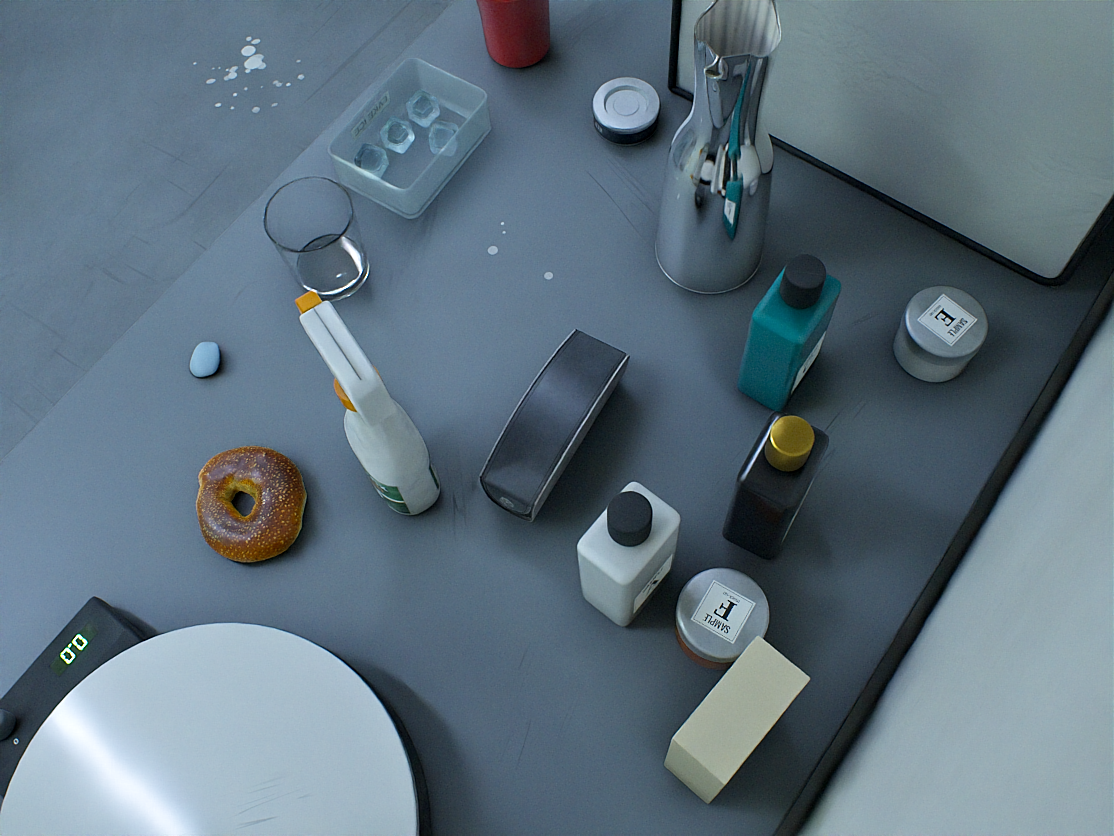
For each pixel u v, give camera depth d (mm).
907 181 984
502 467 863
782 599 868
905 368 942
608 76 1103
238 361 983
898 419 929
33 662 847
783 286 808
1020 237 950
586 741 828
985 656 525
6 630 886
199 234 1970
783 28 930
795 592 870
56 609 892
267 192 1062
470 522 907
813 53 931
